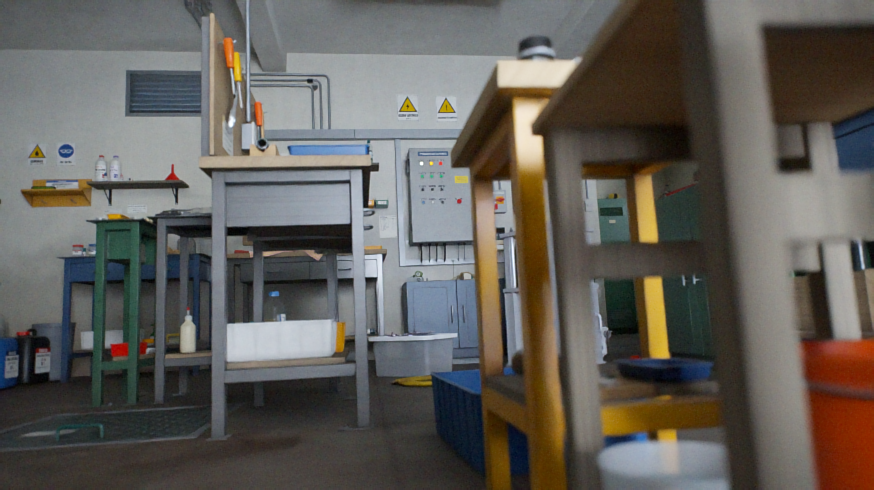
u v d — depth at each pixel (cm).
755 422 32.2
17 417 236.8
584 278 65.3
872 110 160.5
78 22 441.8
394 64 518.9
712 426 77.6
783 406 32.5
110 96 483.6
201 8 425.7
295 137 490.7
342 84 510.3
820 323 69.3
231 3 425.7
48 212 465.5
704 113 35.9
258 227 191.6
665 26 45.0
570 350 64.1
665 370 82.8
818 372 47.2
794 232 34.7
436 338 320.5
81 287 461.3
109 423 210.3
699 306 283.1
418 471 123.7
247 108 224.3
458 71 525.7
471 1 438.3
